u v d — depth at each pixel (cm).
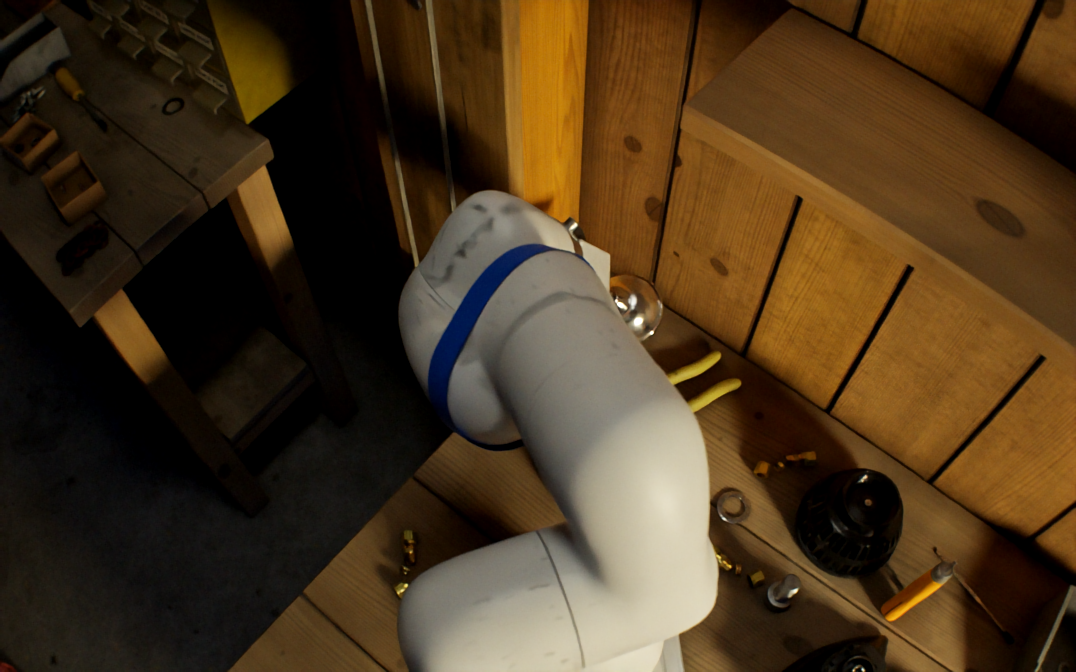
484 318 48.9
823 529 90.1
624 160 95.9
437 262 57.2
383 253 163.0
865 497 89.6
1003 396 80.9
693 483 39.9
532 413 42.2
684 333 108.7
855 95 60.2
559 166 96.3
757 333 102.9
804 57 62.1
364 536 95.3
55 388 201.2
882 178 56.0
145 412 198.3
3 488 186.8
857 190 55.4
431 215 99.1
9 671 139.2
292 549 182.3
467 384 49.2
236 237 224.6
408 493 97.9
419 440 195.7
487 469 99.5
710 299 104.5
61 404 198.9
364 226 159.2
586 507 39.5
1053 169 57.4
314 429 196.7
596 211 106.9
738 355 107.2
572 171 99.7
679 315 111.6
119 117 123.9
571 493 39.6
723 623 90.6
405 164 94.2
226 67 106.6
